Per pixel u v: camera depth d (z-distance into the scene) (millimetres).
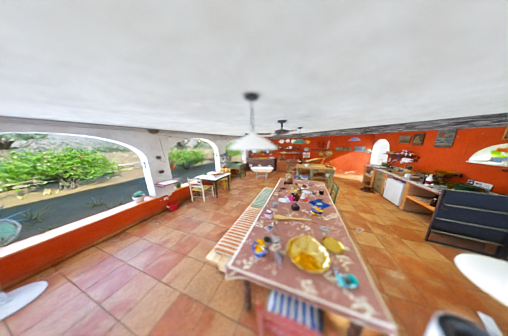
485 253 1343
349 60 443
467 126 1535
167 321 1045
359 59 438
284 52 400
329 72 519
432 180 2171
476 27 318
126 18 286
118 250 1745
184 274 1417
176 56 413
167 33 326
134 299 1194
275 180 4850
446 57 432
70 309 1127
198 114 1259
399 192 2762
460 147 2234
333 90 702
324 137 5512
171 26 307
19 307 1134
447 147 2435
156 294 1232
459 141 2254
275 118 1516
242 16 284
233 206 2912
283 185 2685
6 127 1247
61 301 1185
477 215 1313
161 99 817
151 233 2067
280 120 1625
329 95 778
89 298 1206
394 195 2902
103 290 1271
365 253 1657
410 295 1202
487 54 420
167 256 1644
